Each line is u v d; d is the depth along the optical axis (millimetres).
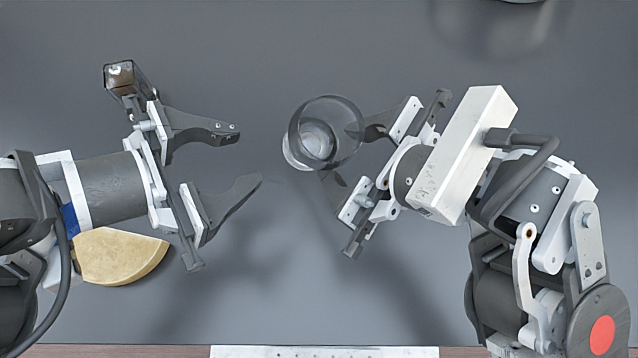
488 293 322
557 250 258
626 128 602
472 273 336
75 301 534
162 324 522
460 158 253
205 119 401
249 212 569
